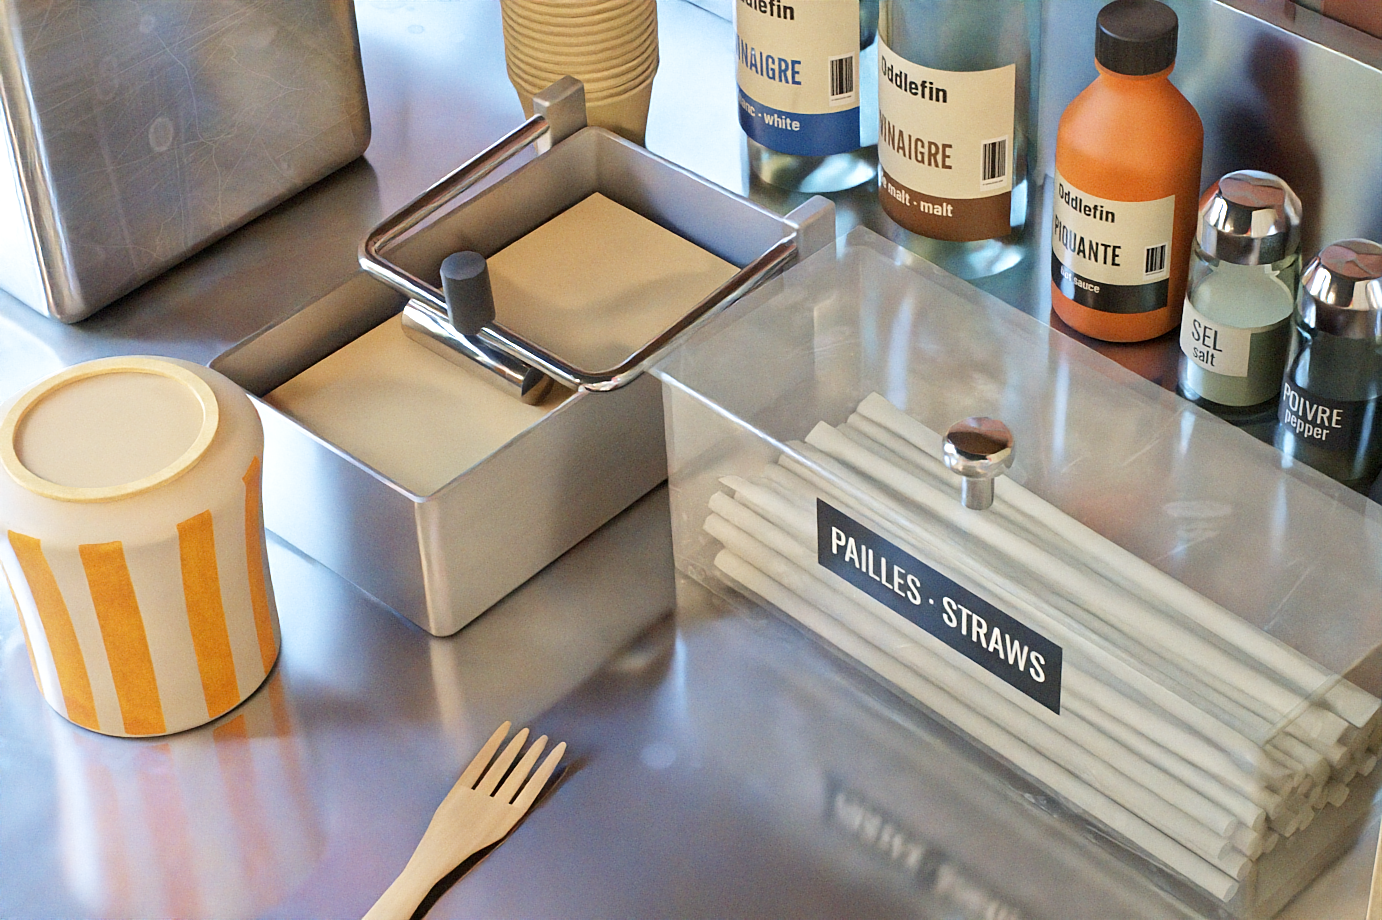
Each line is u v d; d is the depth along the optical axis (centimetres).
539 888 91.2
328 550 101.8
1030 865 91.0
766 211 107.1
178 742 96.7
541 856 92.2
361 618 100.8
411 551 97.8
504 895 91.1
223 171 115.4
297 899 91.3
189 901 91.4
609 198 113.3
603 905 90.6
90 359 112.4
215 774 95.5
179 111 112.4
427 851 92.0
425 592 98.5
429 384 103.5
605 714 96.8
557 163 111.1
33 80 106.5
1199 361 105.8
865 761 94.7
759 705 96.8
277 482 101.9
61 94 107.7
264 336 103.1
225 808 94.4
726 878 91.2
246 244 117.6
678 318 101.3
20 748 96.8
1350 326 99.0
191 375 95.4
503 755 95.0
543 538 101.3
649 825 93.0
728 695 97.2
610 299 106.7
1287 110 107.7
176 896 91.6
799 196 118.4
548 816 93.5
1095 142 105.4
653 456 104.2
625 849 92.3
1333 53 104.7
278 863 92.5
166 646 94.4
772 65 114.2
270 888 91.7
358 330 106.6
